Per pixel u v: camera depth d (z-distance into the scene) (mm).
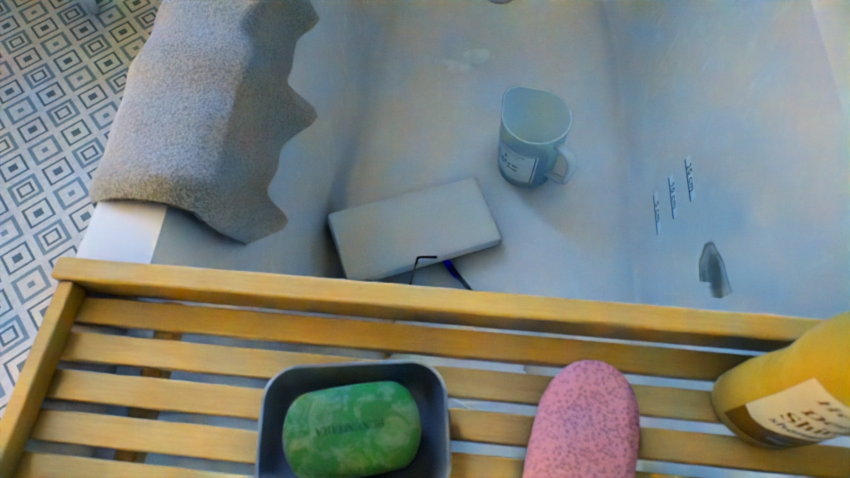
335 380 390
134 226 476
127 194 476
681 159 819
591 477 328
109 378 407
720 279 678
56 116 1242
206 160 501
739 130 677
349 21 991
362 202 961
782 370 307
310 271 836
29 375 390
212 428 389
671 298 795
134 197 476
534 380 396
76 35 1355
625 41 1086
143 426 391
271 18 625
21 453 383
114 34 1352
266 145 597
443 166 989
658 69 940
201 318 425
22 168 1181
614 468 330
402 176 982
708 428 658
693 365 397
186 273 417
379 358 837
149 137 496
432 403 382
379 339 413
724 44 736
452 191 913
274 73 637
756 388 331
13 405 381
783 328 383
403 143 1014
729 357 399
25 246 1096
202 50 538
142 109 509
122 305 432
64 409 408
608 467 331
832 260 502
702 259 726
